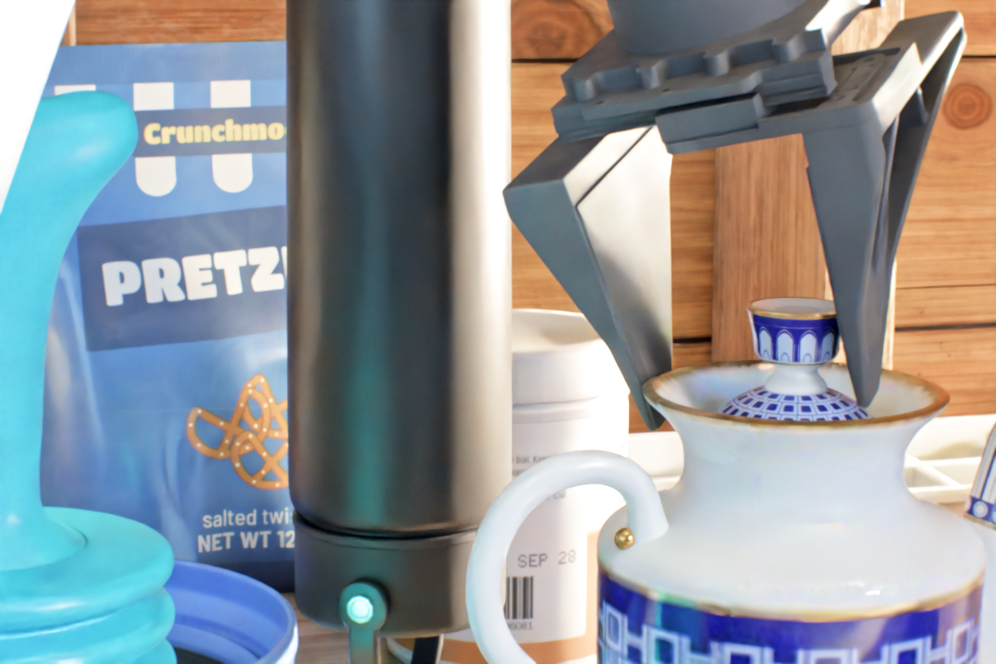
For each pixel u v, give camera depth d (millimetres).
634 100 587
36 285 519
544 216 613
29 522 531
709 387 639
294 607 882
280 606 780
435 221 683
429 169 680
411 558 701
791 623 567
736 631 571
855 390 596
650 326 634
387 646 836
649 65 594
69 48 863
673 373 634
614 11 612
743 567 574
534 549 788
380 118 676
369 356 689
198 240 883
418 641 774
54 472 879
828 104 569
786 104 588
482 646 587
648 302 635
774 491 586
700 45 597
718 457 592
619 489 594
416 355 688
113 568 523
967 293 1279
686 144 585
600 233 617
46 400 876
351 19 673
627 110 589
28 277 516
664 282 647
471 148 686
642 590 588
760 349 604
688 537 591
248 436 879
